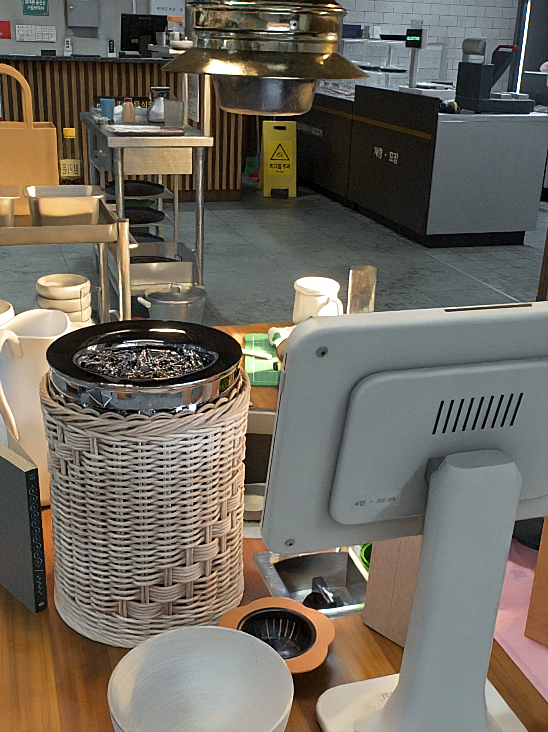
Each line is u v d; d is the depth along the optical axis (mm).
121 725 656
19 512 859
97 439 776
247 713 747
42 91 6253
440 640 663
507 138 5526
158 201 4732
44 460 1024
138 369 834
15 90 6176
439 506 619
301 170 7632
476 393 609
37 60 6170
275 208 6763
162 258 4186
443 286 4815
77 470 796
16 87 6191
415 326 571
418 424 610
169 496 791
